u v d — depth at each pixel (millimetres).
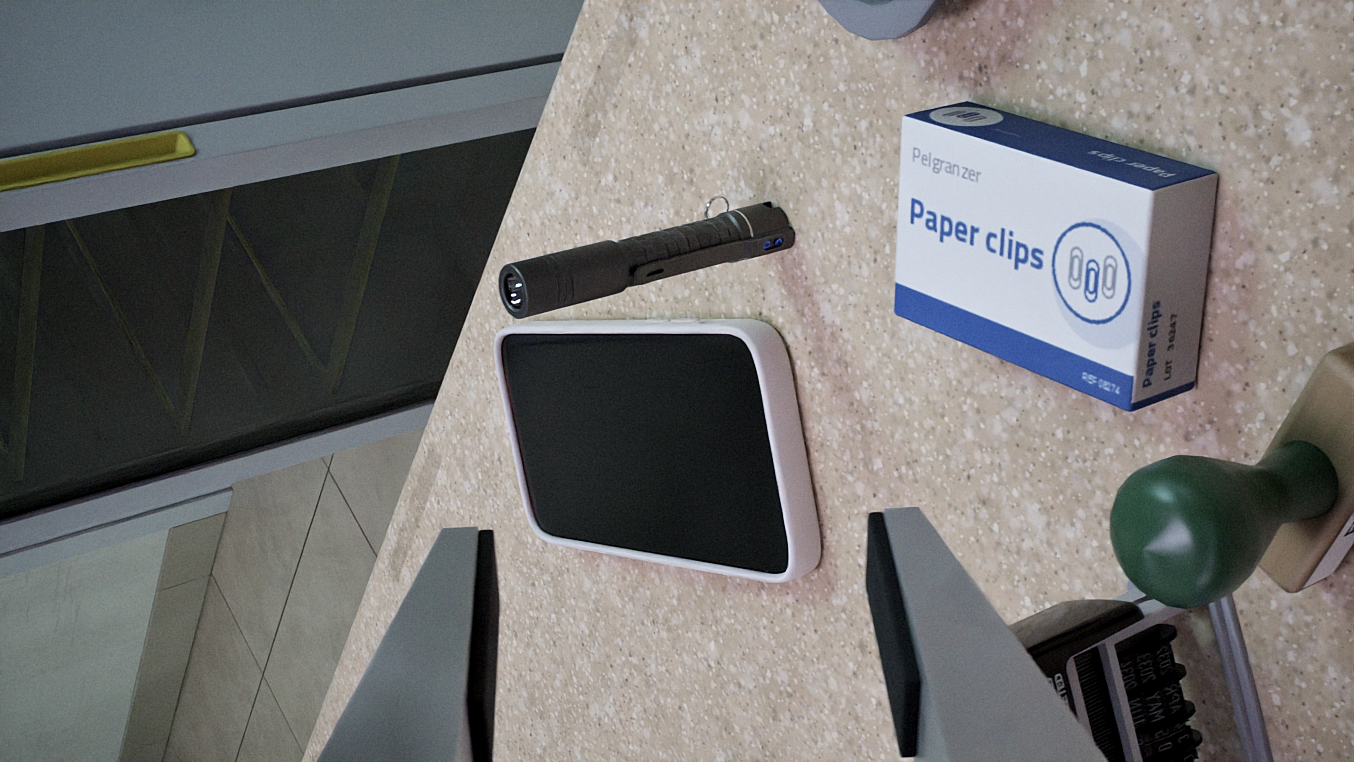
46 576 3042
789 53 503
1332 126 375
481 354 681
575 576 664
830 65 491
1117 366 406
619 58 567
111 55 1601
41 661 3248
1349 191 375
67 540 2976
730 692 601
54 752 3544
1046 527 467
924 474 500
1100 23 416
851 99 488
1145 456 435
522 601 701
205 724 3541
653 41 551
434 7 1776
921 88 466
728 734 608
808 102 502
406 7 1763
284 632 3095
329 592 2900
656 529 595
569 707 691
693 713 622
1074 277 410
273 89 1635
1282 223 390
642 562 626
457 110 1691
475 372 688
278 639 3125
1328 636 405
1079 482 454
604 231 597
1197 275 405
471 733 216
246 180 1604
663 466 583
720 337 542
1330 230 381
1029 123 434
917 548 233
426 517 750
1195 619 435
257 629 3194
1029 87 437
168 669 3509
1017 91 440
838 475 529
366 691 211
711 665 606
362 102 1659
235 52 1651
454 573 231
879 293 497
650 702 643
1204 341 413
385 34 1729
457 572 231
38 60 1570
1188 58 399
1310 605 407
